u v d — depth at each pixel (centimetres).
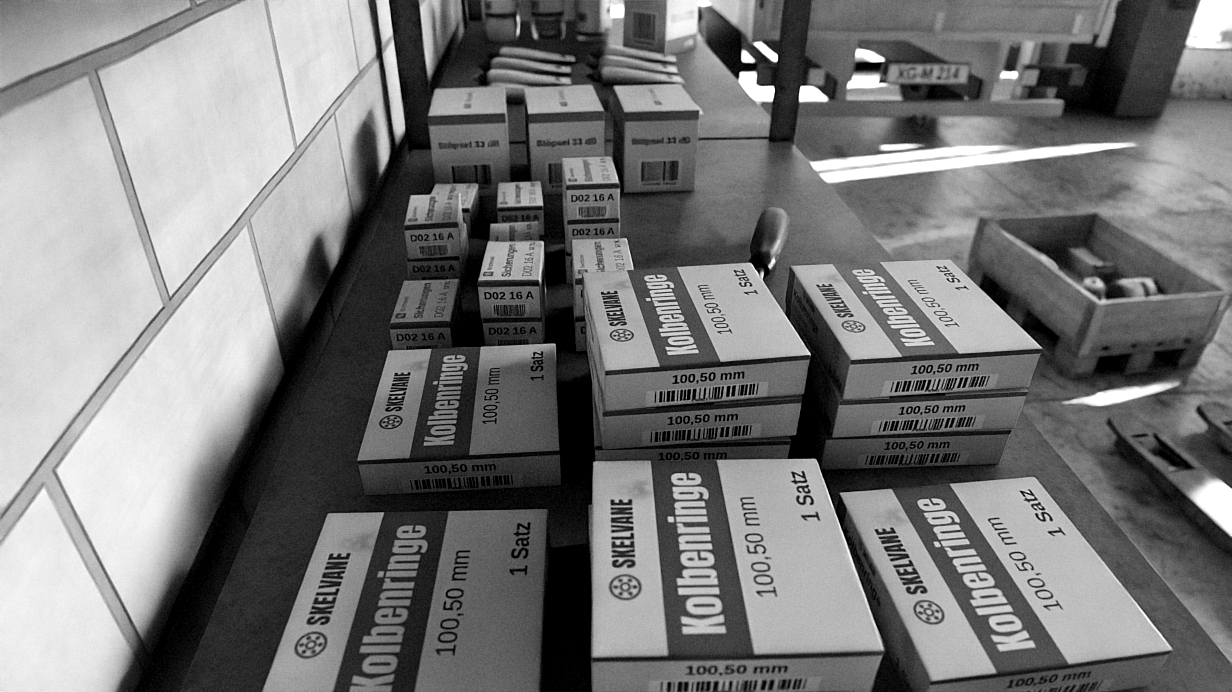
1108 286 328.5
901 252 390.8
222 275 46.0
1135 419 261.0
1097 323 282.4
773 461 39.1
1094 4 407.9
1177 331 291.6
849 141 543.3
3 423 26.9
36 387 28.8
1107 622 34.0
